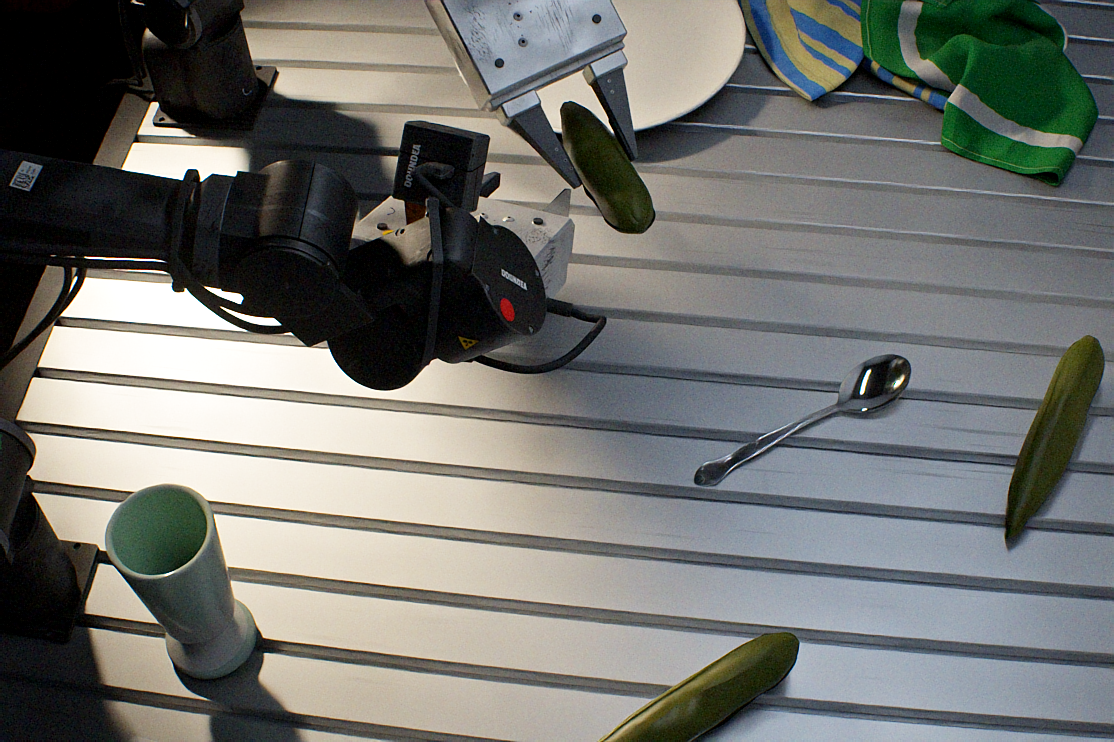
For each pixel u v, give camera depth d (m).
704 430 1.158
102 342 1.237
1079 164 1.307
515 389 1.187
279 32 1.447
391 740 1.036
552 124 1.331
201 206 0.763
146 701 1.060
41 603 1.068
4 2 2.322
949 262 1.238
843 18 1.360
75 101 2.463
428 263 0.773
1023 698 1.014
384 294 0.790
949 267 1.235
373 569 1.101
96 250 0.747
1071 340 1.186
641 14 1.423
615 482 1.135
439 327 0.796
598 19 1.062
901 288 1.236
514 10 1.053
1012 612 1.052
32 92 2.485
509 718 1.028
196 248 0.764
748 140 1.328
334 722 1.036
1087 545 1.079
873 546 1.090
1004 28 1.378
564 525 1.114
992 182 1.287
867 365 1.170
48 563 1.054
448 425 1.171
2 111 2.226
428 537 1.129
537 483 1.151
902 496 1.113
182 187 0.765
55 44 2.553
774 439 1.138
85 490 1.158
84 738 1.032
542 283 0.828
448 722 1.029
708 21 1.408
